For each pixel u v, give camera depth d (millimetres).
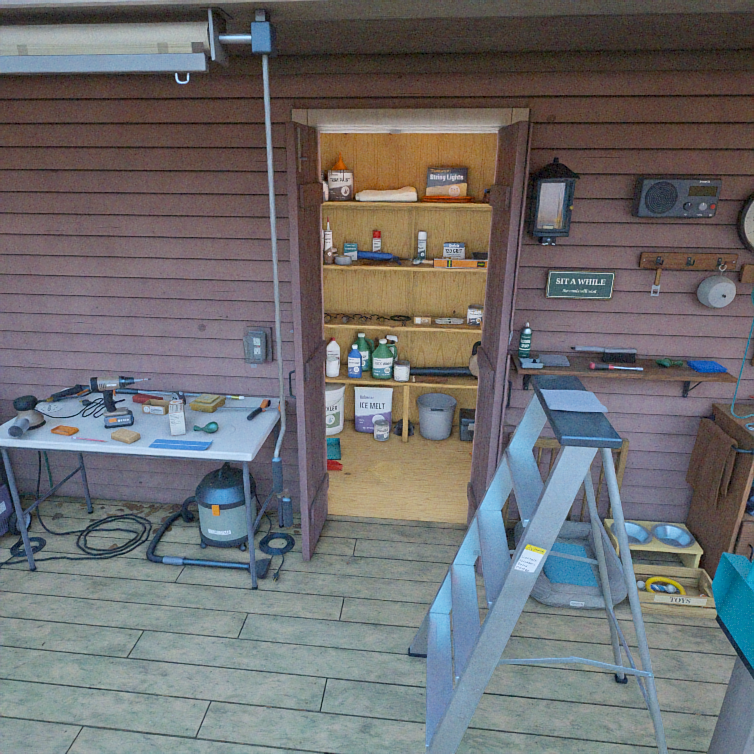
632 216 2466
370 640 2311
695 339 2627
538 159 2432
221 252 2721
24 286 2895
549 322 2667
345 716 1986
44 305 2920
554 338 2694
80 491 3306
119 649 2256
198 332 2877
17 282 2895
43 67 1131
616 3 1017
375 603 2510
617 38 2042
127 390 2864
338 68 2372
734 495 2475
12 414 3168
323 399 2860
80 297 2891
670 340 2639
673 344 2642
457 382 3886
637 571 2618
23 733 1916
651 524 2825
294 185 2154
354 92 2415
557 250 2555
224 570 2711
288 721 1966
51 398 2758
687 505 2910
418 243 3821
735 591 1512
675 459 2838
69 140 2615
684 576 2600
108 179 2663
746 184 2379
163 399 2821
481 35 2014
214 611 2457
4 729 1929
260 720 1969
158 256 2758
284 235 2658
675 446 2811
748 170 2355
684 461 2836
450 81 2366
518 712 2006
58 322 2947
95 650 2251
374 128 2453
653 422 2783
